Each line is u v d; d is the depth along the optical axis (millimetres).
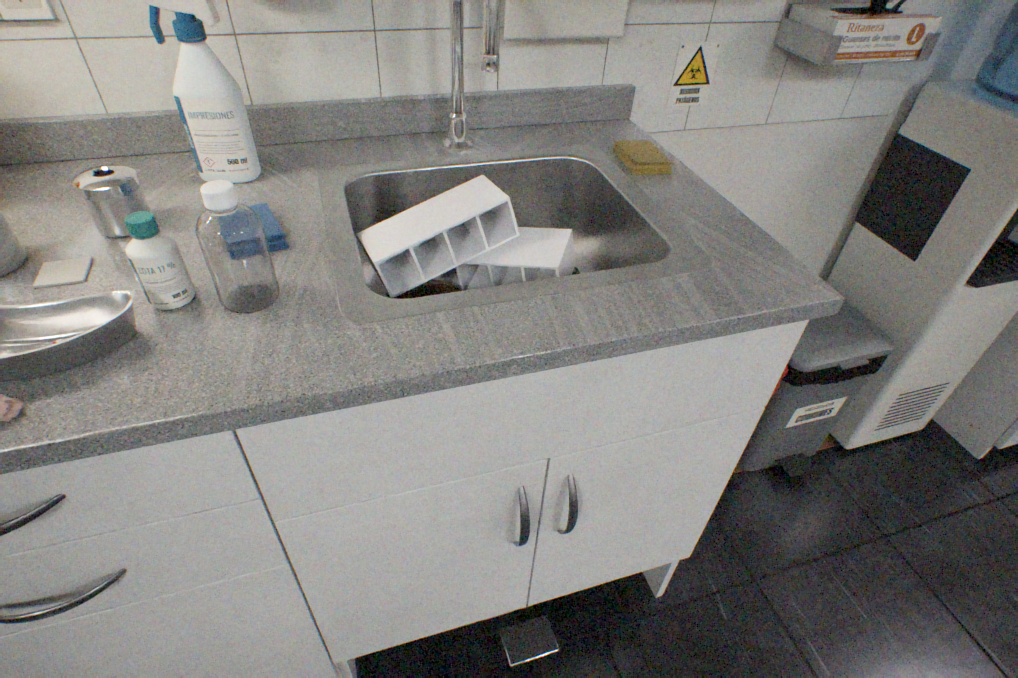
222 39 838
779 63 1148
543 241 795
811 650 1254
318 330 602
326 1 847
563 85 1042
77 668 759
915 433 1746
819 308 696
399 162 906
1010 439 1595
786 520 1496
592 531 960
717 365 759
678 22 1030
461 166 916
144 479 580
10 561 596
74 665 753
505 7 888
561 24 931
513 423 705
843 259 1550
